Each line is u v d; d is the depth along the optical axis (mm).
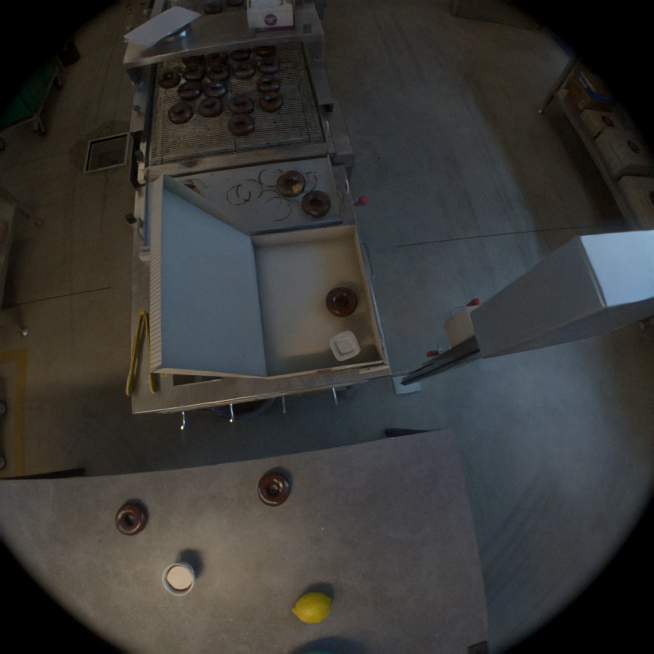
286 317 947
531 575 1473
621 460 1637
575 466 1635
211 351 704
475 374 1781
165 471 919
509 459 1650
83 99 2396
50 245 1989
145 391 884
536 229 2062
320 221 1022
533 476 1624
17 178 2161
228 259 838
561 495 1592
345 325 942
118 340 1812
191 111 1119
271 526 882
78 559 835
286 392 910
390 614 814
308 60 1173
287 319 945
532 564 1491
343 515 893
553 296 472
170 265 670
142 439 1661
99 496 892
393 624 806
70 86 2460
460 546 868
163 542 862
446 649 778
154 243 629
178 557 851
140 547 855
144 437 1664
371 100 2371
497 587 1462
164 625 792
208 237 795
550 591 1440
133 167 1071
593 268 396
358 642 791
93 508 881
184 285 689
